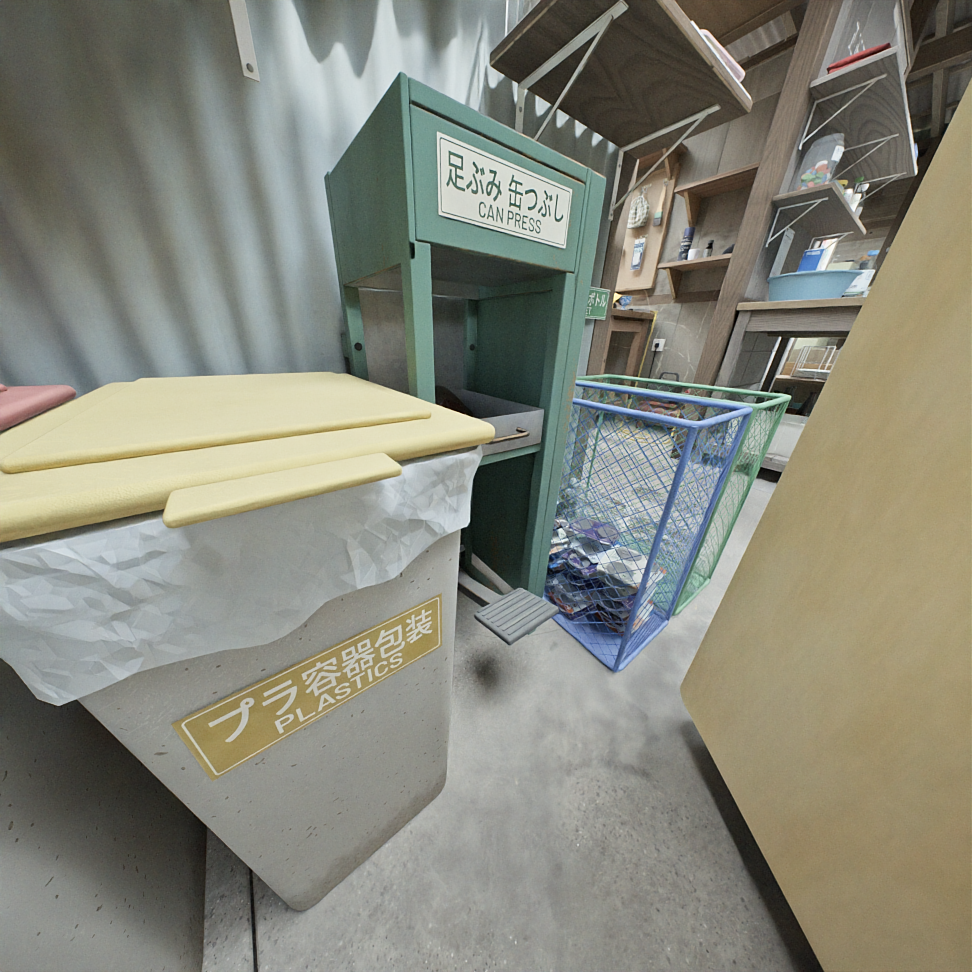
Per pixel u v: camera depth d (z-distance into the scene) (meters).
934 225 0.262
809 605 0.349
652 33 0.495
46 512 0.121
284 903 0.387
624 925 0.379
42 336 0.399
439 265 0.430
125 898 0.258
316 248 0.519
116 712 0.174
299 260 0.520
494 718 0.581
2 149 0.335
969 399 0.239
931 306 0.262
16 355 0.384
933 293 0.261
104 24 0.343
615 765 0.521
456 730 0.562
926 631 0.257
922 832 0.254
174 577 0.157
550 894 0.398
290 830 0.300
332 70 0.459
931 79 2.461
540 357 0.554
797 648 0.360
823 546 0.337
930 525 0.257
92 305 0.411
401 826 0.442
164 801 0.351
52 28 0.331
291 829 0.300
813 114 1.310
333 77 0.462
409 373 0.385
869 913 0.286
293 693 0.236
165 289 0.446
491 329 0.638
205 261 0.459
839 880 0.310
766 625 0.401
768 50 1.695
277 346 0.544
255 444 0.183
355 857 0.397
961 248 0.246
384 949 0.360
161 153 0.397
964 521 0.239
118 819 0.273
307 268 0.530
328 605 0.226
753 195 1.377
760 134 1.790
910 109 2.775
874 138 1.488
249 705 0.218
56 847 0.210
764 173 1.336
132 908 0.263
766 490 1.521
